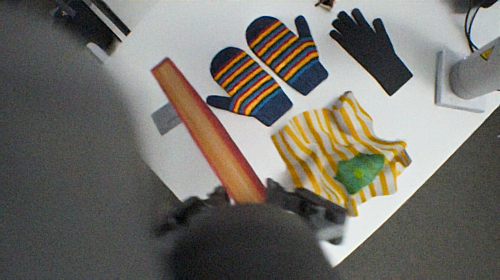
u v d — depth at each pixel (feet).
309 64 1.099
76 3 2.688
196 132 0.569
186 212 0.437
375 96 1.140
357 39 1.076
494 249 4.139
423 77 1.102
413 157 1.181
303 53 1.090
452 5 1.015
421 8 1.034
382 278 4.368
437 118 1.134
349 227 1.265
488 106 1.098
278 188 0.510
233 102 1.158
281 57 1.100
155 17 1.122
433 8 1.028
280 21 1.073
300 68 1.104
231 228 0.171
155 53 1.158
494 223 4.047
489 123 3.727
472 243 4.146
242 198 0.596
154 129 1.232
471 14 1.015
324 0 1.018
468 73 0.919
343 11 1.052
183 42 1.142
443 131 1.144
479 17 1.014
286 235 0.171
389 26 1.066
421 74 1.100
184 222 0.430
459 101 1.062
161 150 1.250
